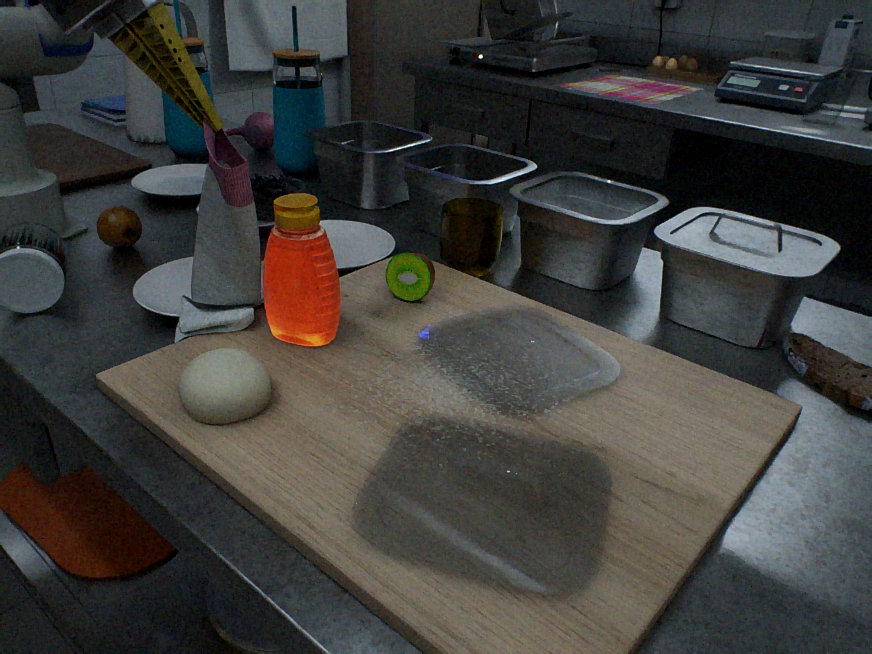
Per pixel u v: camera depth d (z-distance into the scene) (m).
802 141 1.686
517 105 2.189
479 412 0.611
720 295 0.755
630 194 0.926
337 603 0.453
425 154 1.043
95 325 0.751
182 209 1.068
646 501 0.522
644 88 2.144
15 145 0.878
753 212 2.519
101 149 1.282
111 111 1.500
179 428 0.574
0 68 0.838
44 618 1.441
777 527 0.529
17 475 1.507
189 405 0.576
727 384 0.667
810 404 0.676
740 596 0.471
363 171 1.060
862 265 2.346
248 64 3.144
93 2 0.526
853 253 2.351
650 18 2.521
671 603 0.463
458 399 0.626
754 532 0.523
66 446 0.807
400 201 1.129
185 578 1.299
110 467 0.572
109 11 0.549
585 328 0.753
